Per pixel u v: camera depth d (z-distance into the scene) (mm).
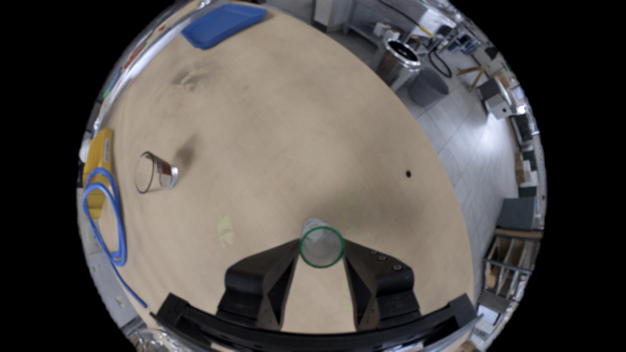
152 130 177
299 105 191
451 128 1147
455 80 1208
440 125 1136
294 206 187
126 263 160
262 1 1052
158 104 178
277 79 191
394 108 199
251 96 188
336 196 190
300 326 182
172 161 179
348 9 788
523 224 546
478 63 1402
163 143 179
